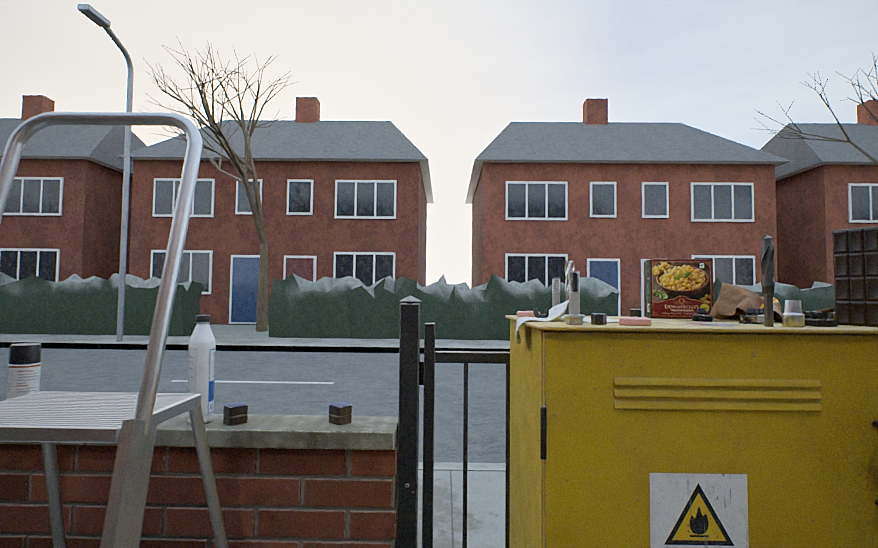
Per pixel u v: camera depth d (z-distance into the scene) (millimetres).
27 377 1294
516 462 1089
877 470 791
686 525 790
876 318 860
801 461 793
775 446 795
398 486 1266
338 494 1242
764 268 854
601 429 799
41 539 1245
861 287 879
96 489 1250
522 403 1014
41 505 1251
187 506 1252
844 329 791
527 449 947
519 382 1057
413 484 1266
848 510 789
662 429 798
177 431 1224
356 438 1219
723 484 792
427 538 1269
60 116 926
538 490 834
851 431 795
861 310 879
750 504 791
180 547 1240
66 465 1253
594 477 796
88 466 1253
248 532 1240
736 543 787
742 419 798
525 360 981
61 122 931
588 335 807
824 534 787
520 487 1029
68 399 897
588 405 801
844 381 799
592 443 798
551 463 797
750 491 792
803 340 803
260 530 1240
